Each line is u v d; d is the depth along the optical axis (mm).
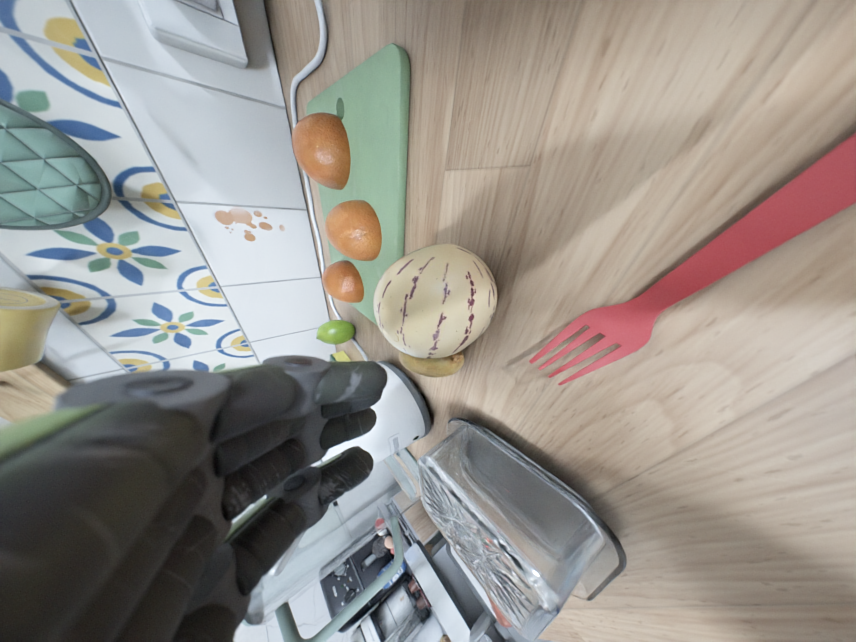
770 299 74
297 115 290
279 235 381
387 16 144
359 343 422
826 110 58
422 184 170
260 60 273
